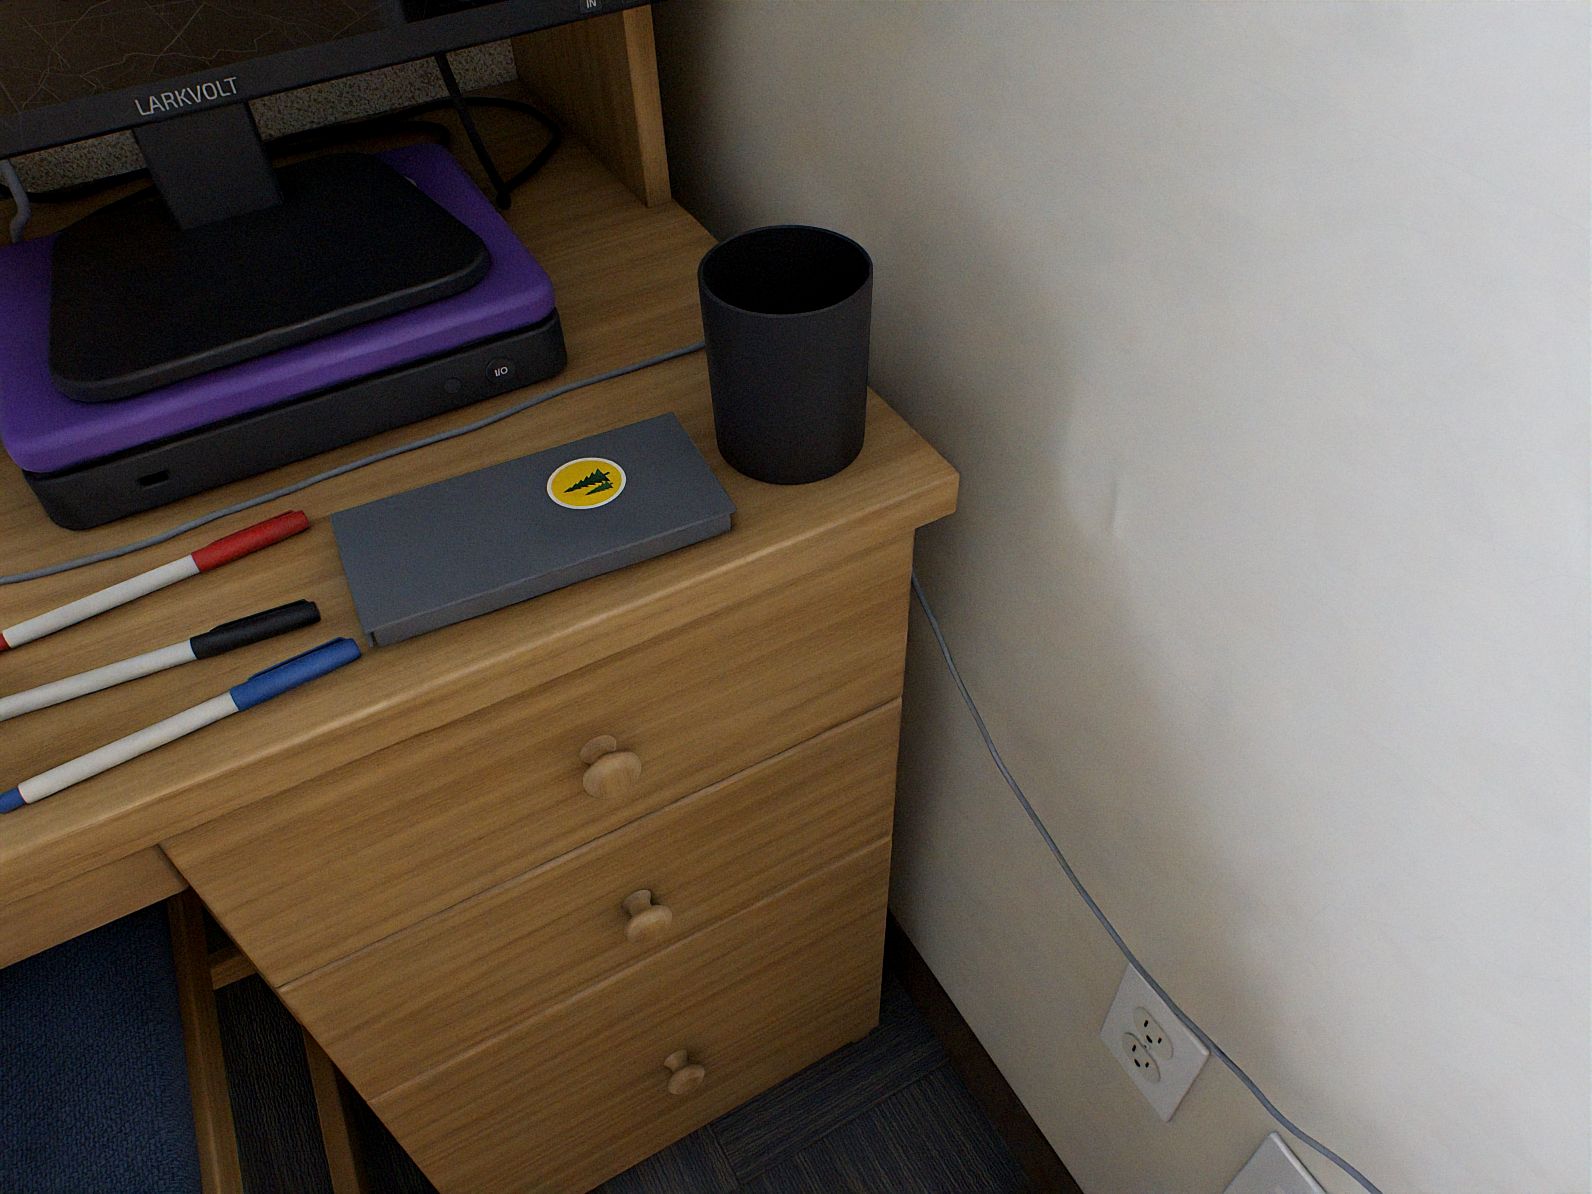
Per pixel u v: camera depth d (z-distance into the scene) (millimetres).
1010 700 740
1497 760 417
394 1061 706
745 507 569
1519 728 403
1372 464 416
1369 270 387
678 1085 885
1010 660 719
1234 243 434
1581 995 423
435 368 602
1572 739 386
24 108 527
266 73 569
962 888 942
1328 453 432
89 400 541
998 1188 1055
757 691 644
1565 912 415
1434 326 374
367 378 592
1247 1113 671
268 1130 1110
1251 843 568
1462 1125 508
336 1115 1074
